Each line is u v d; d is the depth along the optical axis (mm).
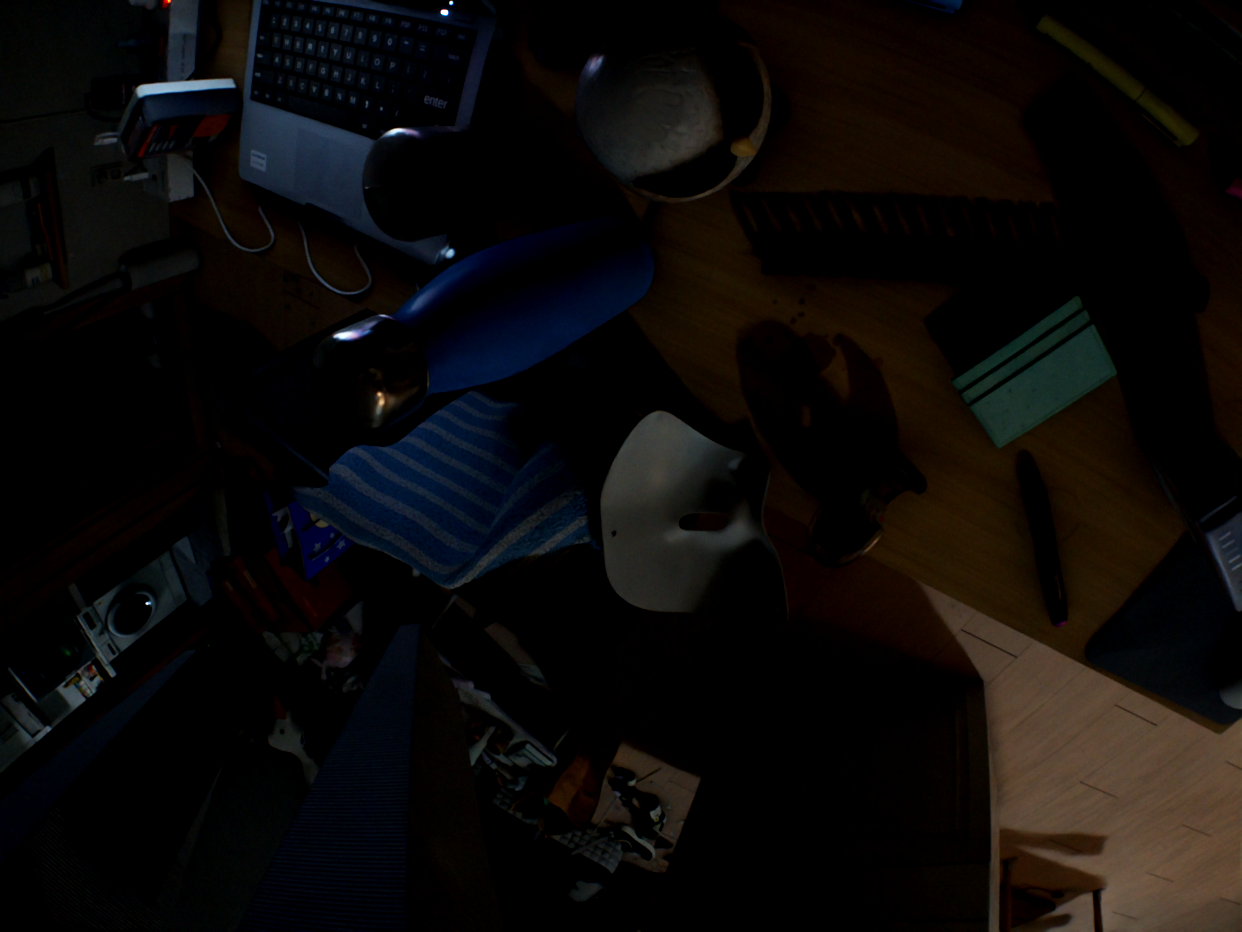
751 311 397
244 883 2493
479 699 1756
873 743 1294
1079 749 1241
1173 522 322
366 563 2172
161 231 1677
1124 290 265
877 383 383
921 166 307
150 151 447
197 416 2204
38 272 1229
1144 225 259
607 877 2315
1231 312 250
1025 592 400
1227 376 266
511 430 505
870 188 327
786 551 1350
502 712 1747
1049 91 252
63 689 3331
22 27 867
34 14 877
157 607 3451
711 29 233
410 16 366
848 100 306
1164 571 335
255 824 2796
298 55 418
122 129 417
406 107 406
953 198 307
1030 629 411
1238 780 1038
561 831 1806
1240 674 307
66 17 969
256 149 489
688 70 216
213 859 2522
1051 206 282
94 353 2666
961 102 279
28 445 1851
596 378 475
